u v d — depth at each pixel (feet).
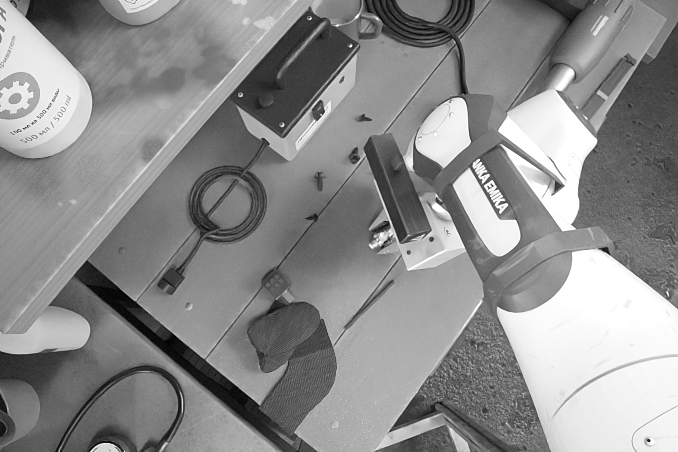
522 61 2.536
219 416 2.213
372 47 2.539
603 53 2.357
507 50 2.548
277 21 1.027
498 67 2.526
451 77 2.509
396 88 2.492
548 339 0.876
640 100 5.656
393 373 2.200
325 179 2.386
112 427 2.194
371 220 2.346
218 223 2.333
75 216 0.928
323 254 2.309
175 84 0.988
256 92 2.051
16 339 1.806
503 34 2.568
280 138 2.095
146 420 2.204
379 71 2.511
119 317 2.361
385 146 1.698
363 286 2.280
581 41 2.309
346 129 2.441
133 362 2.257
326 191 2.373
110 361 2.256
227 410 2.222
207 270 2.286
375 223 2.264
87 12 1.022
